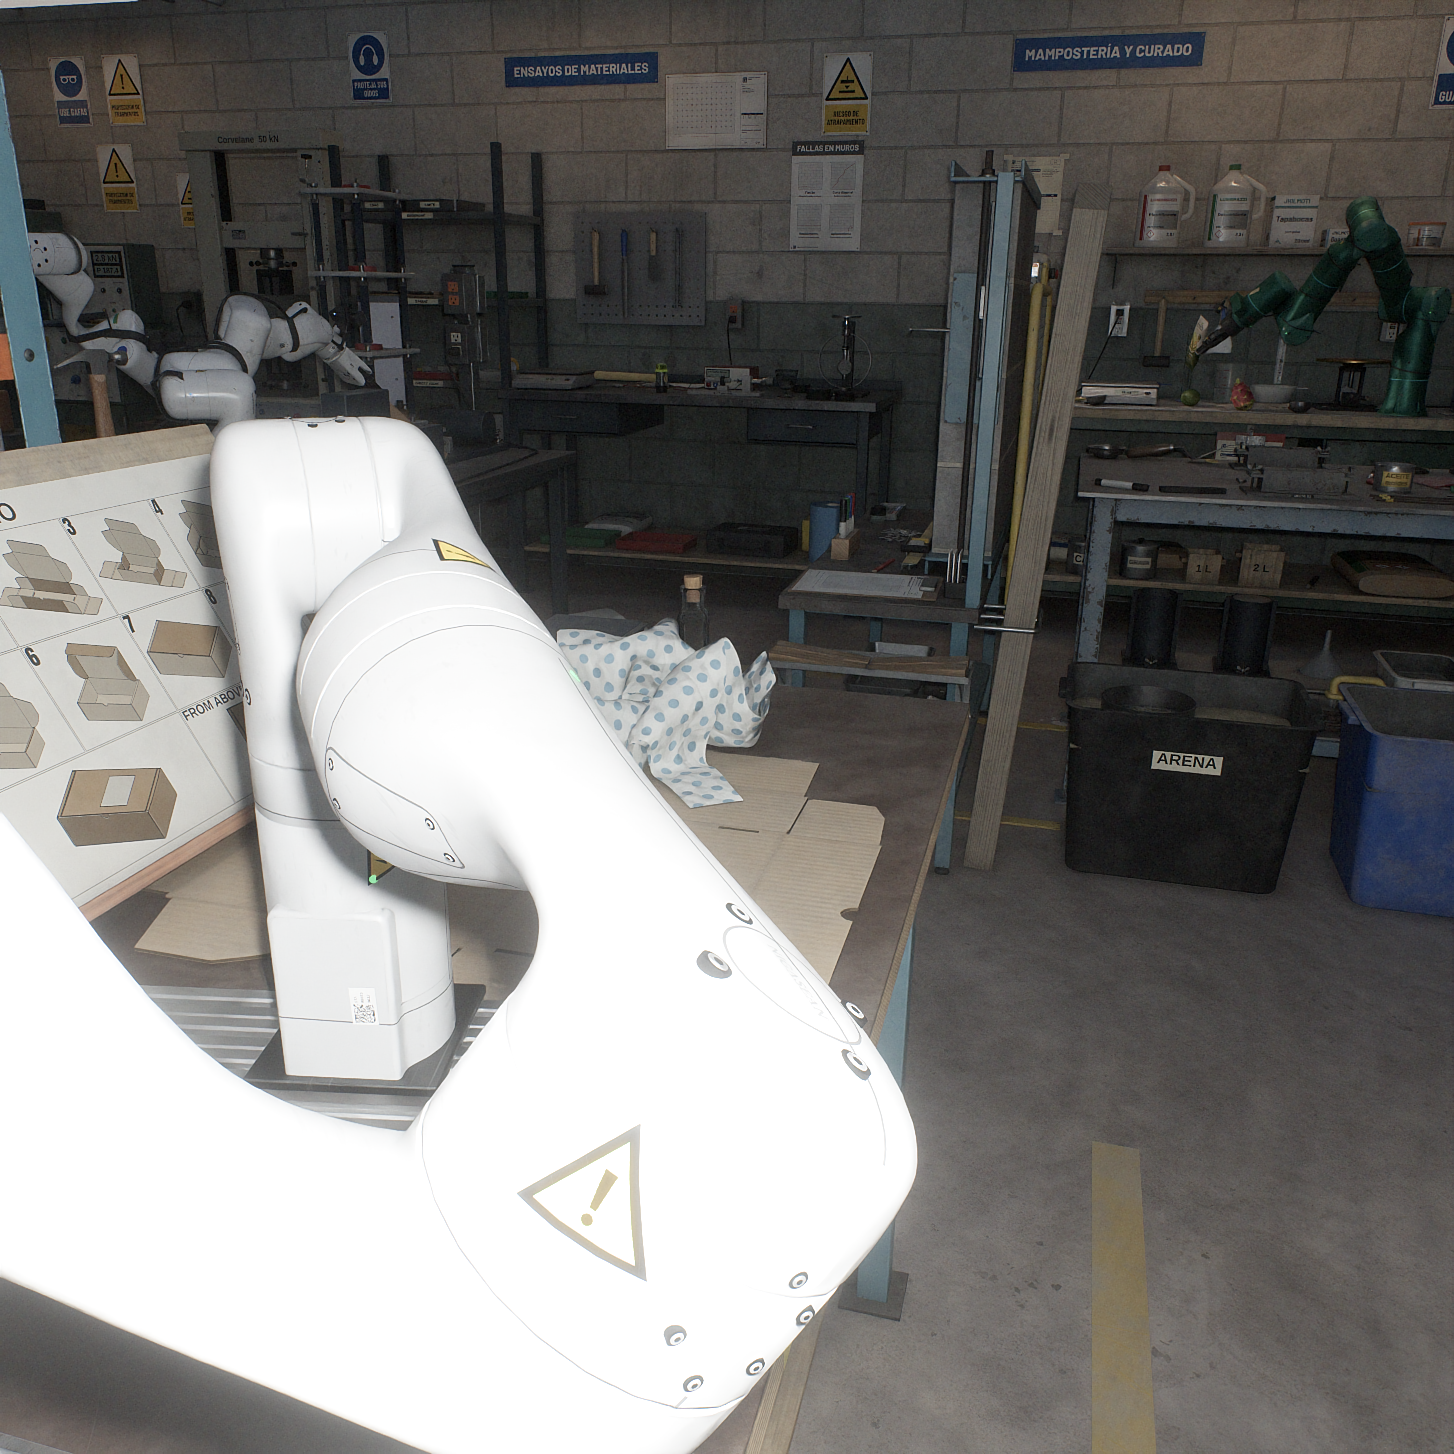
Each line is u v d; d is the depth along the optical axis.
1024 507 2.539
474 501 3.320
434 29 5.363
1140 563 4.704
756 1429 0.504
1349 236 4.047
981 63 4.848
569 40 5.230
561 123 5.345
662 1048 0.225
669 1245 0.222
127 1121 0.200
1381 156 4.596
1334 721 3.109
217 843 1.001
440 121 5.481
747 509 5.662
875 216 5.126
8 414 3.978
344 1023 0.635
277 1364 0.213
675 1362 0.228
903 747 1.245
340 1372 0.219
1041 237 4.985
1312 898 2.703
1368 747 2.573
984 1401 1.459
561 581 3.950
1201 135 4.727
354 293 5.841
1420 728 2.826
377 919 0.614
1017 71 4.821
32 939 0.190
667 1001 0.232
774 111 5.103
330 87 5.564
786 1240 0.224
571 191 5.424
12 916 0.187
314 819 0.598
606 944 0.244
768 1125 0.220
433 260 5.688
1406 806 2.559
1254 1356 1.527
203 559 1.102
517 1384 0.227
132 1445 0.483
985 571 2.918
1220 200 4.611
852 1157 0.225
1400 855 2.600
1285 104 4.624
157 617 1.028
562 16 5.207
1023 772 3.400
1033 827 3.047
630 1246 0.221
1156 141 4.773
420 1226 0.239
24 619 0.914
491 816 0.308
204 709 1.032
